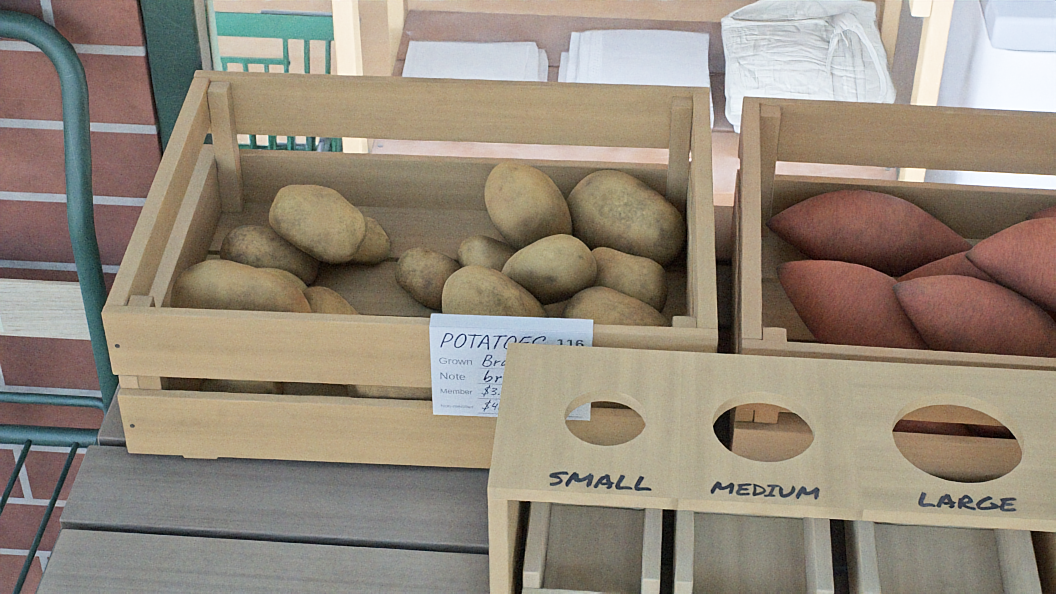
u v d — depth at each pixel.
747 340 1.144
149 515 1.203
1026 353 1.229
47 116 1.504
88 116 1.431
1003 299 1.232
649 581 1.089
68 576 1.160
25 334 1.549
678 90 1.374
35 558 1.853
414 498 1.215
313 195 1.342
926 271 1.326
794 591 1.140
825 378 1.108
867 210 1.348
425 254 1.353
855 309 1.264
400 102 1.395
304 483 1.227
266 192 1.457
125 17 1.438
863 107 1.359
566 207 1.371
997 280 1.263
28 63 1.473
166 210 1.273
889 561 1.160
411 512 1.205
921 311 1.237
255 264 1.345
